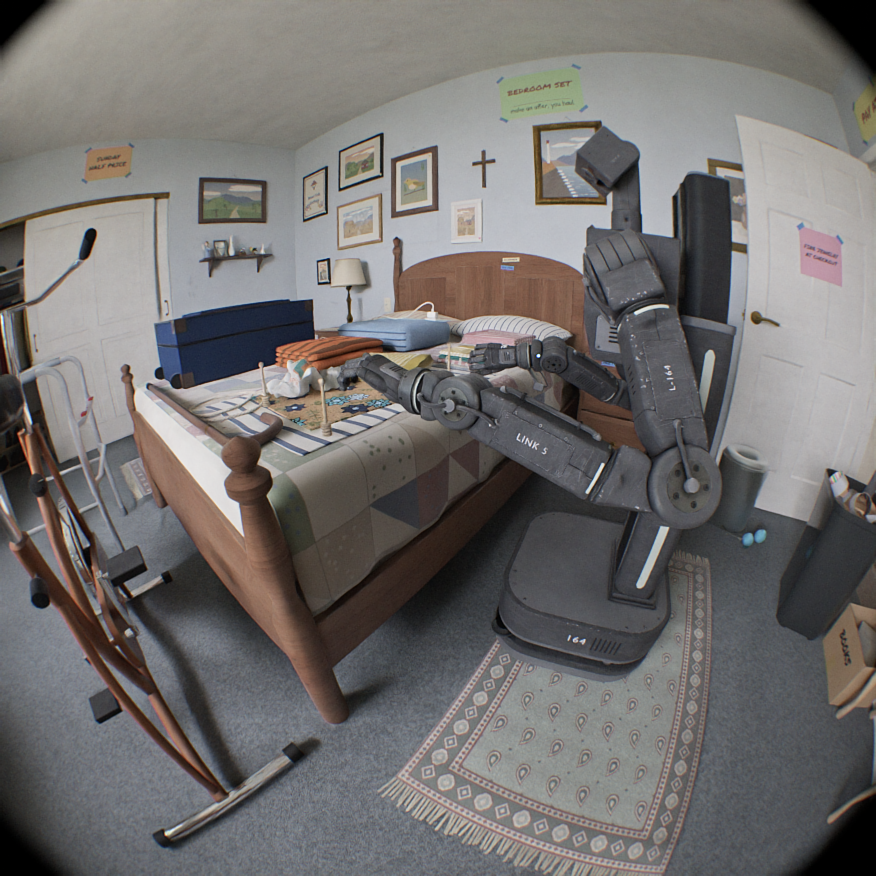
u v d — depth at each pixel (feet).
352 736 2.050
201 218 7.537
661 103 3.454
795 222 2.552
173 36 2.009
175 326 3.171
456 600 3.452
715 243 1.308
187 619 2.895
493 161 5.904
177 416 2.594
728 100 2.554
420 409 1.568
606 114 4.205
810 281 2.750
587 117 4.446
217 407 2.757
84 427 6.414
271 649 2.759
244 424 2.353
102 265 5.748
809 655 1.690
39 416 6.387
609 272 1.274
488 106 5.406
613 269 1.269
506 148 5.663
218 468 1.872
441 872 1.020
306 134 7.998
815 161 1.727
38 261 4.104
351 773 1.749
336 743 1.977
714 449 5.243
